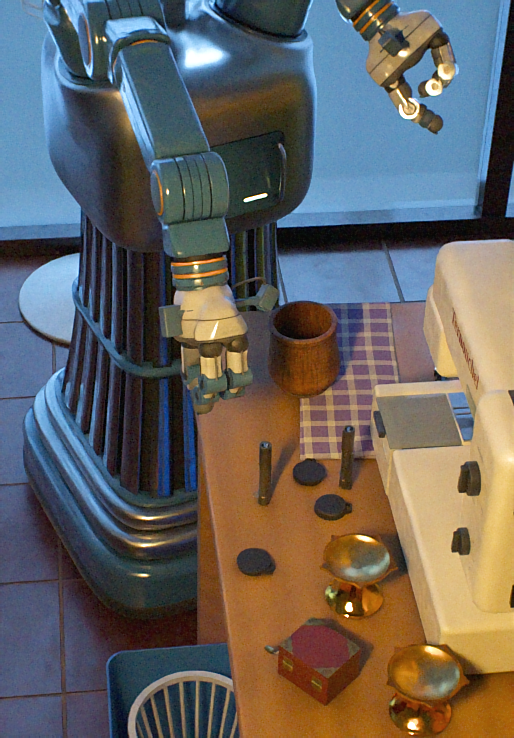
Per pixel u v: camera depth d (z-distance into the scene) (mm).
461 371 1613
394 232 3592
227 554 1720
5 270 3462
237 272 2428
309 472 1817
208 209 1597
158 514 2547
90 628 2640
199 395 1626
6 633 2627
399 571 1706
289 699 1563
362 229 3576
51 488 2731
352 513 1777
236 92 2197
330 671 1537
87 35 1791
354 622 1646
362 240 3593
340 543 1660
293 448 1862
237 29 2232
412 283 3463
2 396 3118
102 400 2577
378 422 1785
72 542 2693
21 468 2952
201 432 1882
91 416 2661
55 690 2534
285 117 2250
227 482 1812
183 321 1615
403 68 1936
